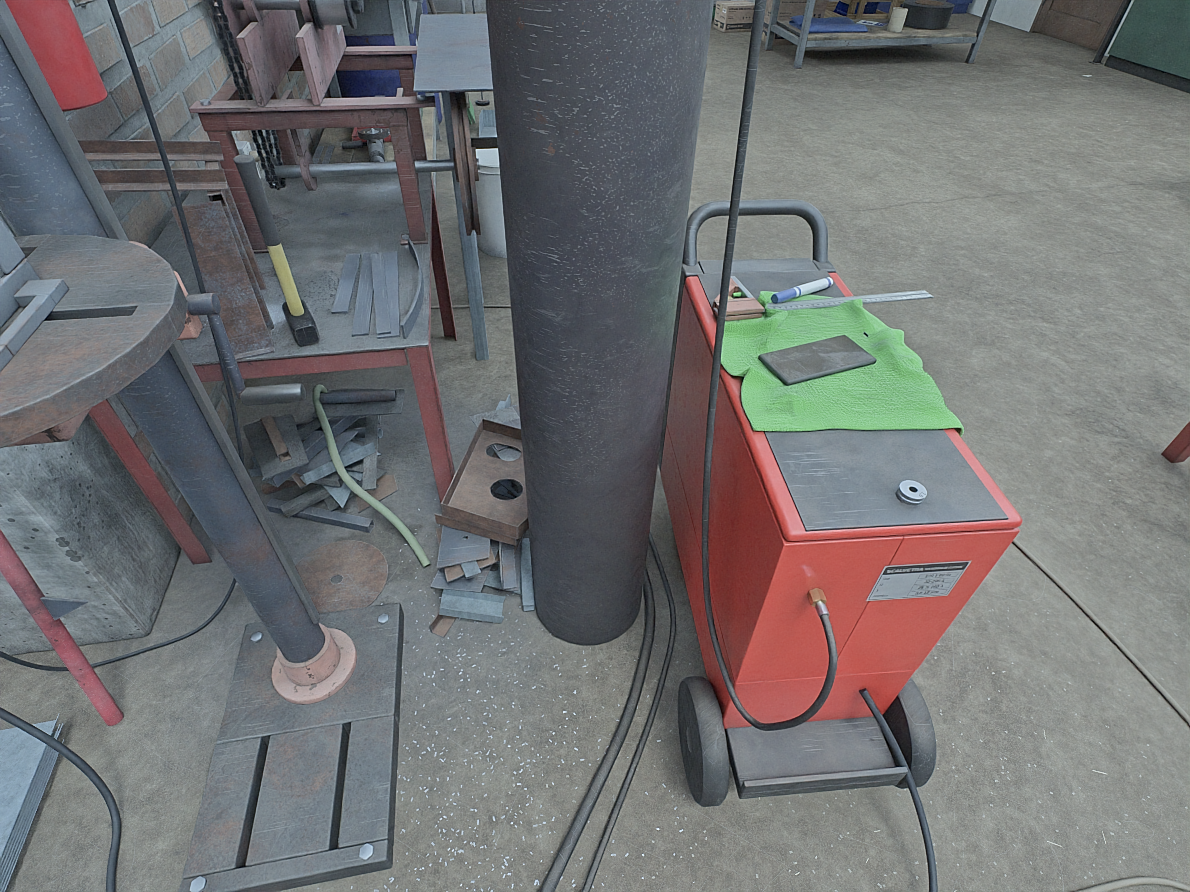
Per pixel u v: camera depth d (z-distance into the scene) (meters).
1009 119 4.023
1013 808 1.103
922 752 1.005
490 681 1.249
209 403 0.785
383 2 2.264
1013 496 1.643
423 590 1.398
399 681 1.224
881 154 3.513
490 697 1.225
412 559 1.458
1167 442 1.809
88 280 0.528
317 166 1.372
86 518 1.145
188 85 1.770
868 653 0.921
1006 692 1.256
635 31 0.574
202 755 1.139
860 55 5.236
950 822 1.085
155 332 0.482
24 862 1.017
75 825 1.056
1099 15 5.397
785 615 0.828
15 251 0.497
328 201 1.608
